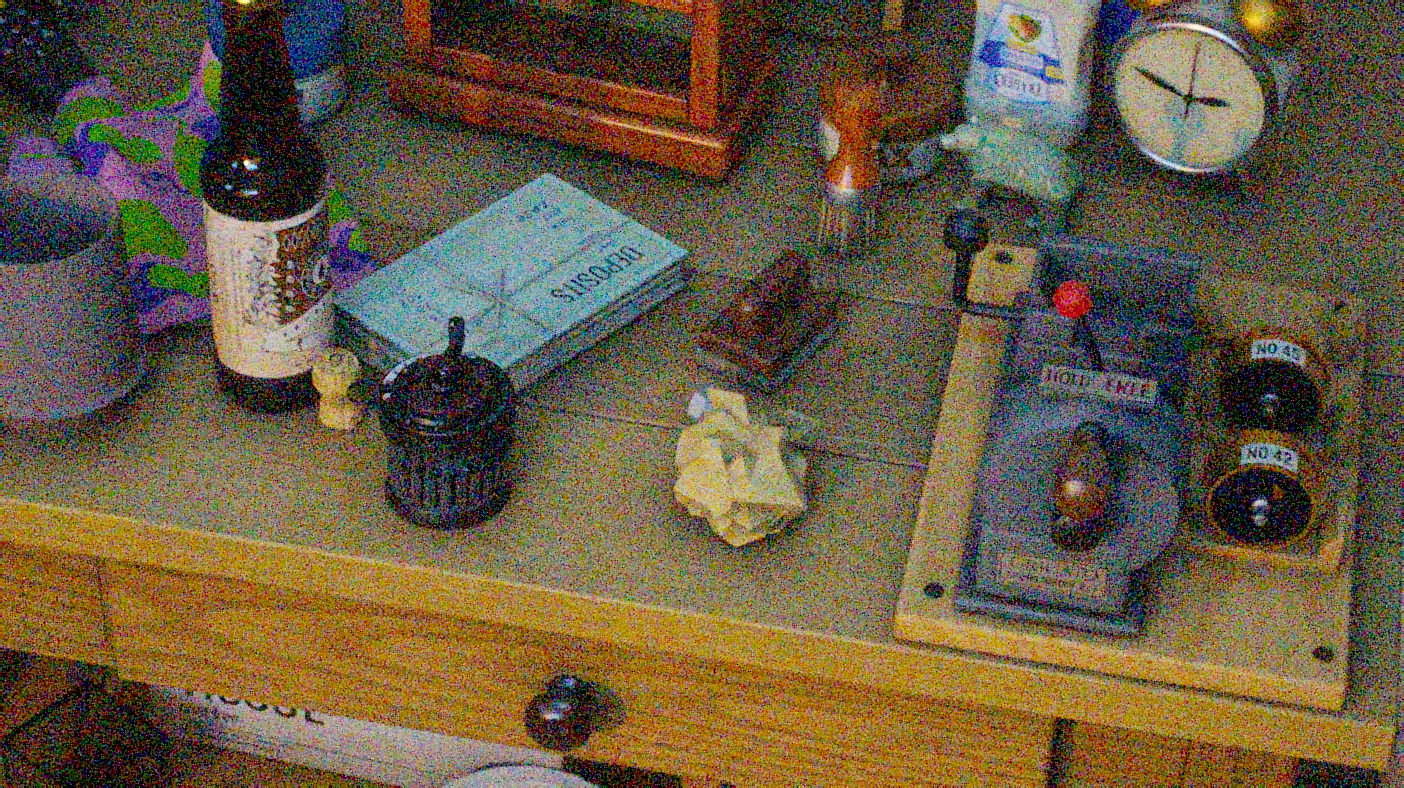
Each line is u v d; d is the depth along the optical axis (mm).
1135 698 1374
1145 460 1309
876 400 1523
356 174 1660
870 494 1467
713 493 1413
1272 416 1451
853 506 1459
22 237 1480
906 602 1384
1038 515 1340
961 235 1468
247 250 1432
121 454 1469
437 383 1411
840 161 1589
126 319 1457
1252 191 1680
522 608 1416
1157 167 1695
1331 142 1721
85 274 1416
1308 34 1810
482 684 1480
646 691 1460
